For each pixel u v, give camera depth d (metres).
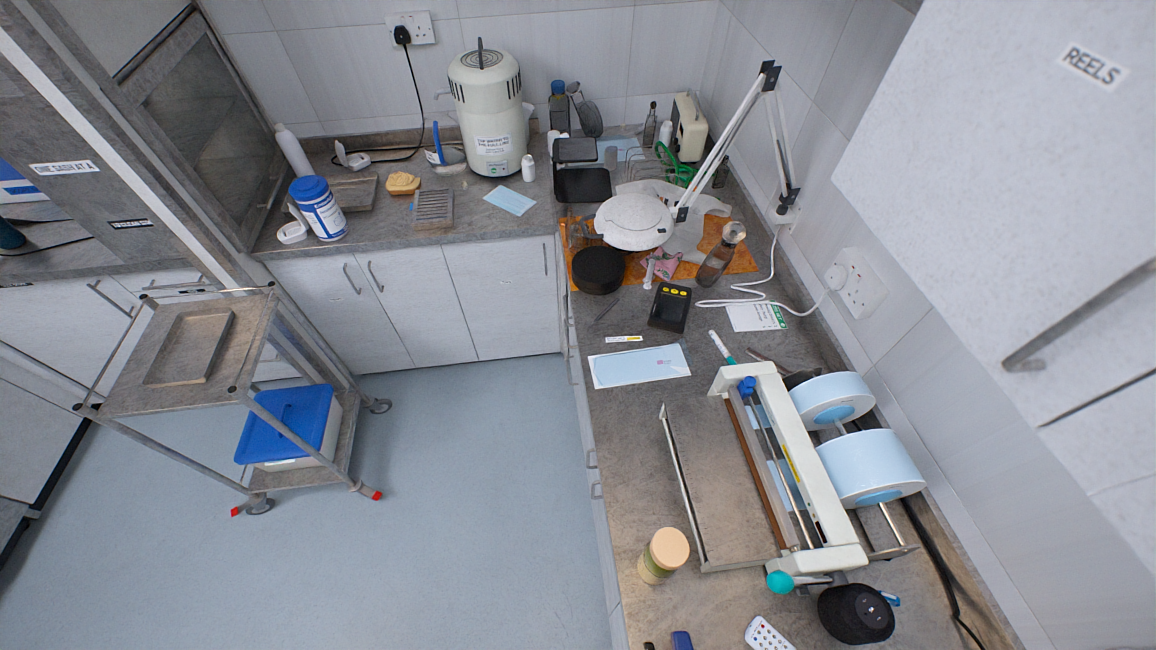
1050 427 0.377
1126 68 0.308
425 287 1.689
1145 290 0.310
